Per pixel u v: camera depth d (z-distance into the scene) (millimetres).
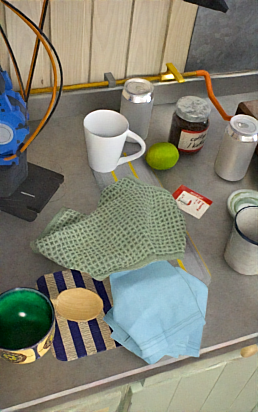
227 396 1093
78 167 955
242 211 796
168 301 735
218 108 1058
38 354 638
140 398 894
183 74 1066
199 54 1076
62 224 842
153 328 706
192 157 1012
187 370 868
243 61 1135
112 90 1054
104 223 828
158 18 980
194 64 1092
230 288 792
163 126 1075
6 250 799
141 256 771
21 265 781
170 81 1065
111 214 837
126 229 800
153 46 1025
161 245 817
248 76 1161
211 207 916
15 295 672
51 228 835
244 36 1082
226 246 821
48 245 779
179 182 955
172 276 764
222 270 816
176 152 947
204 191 945
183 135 967
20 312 697
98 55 996
